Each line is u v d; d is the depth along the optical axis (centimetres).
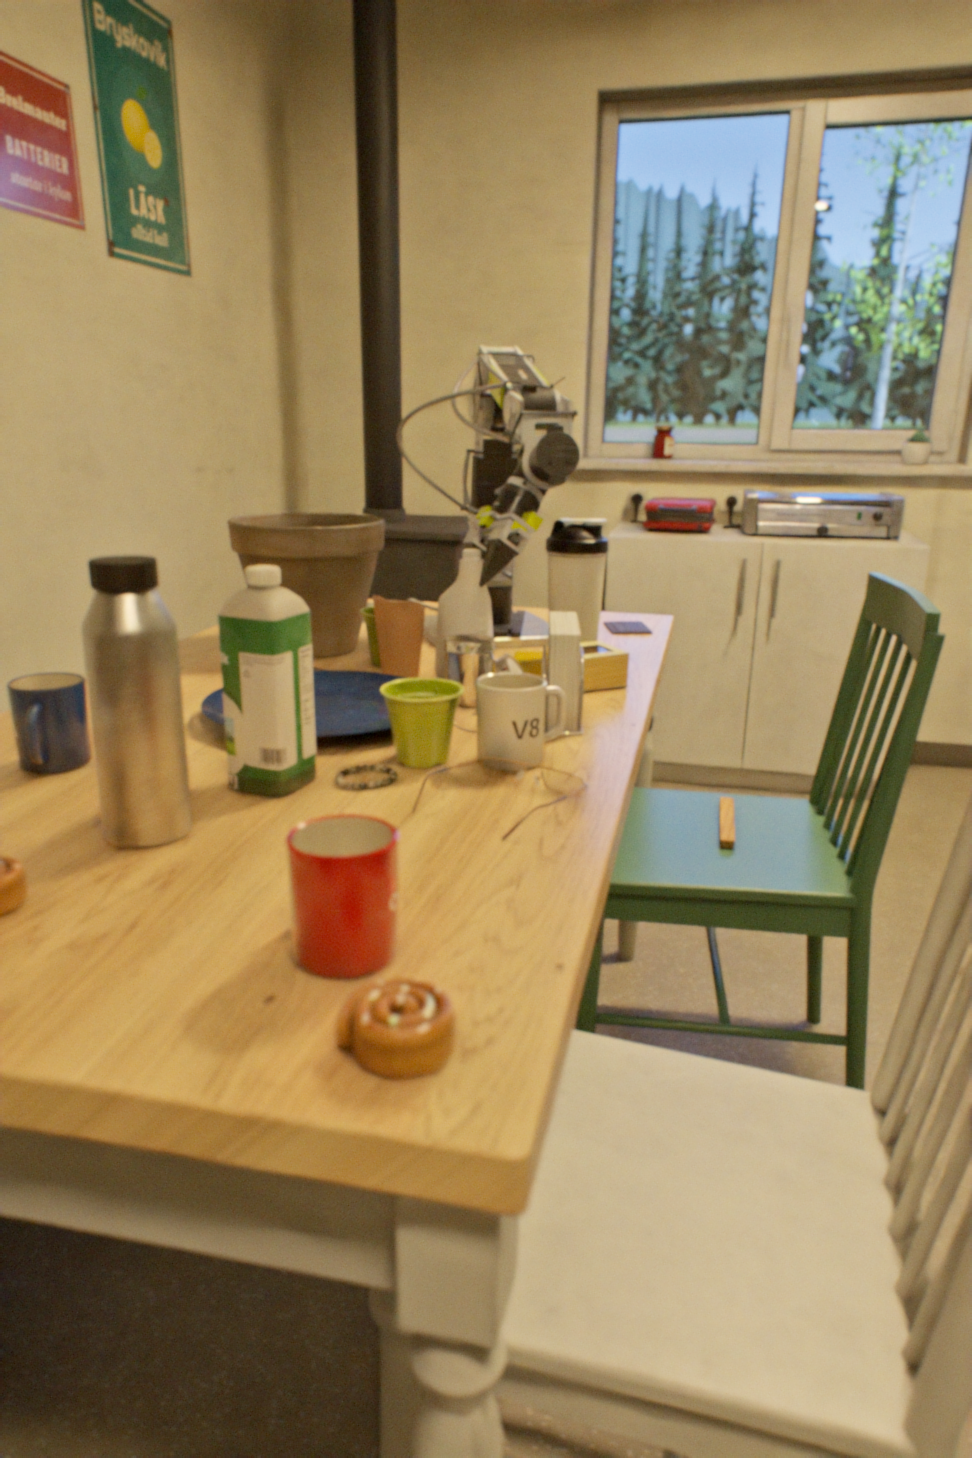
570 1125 102.5
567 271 329.5
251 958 75.2
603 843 95.9
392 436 308.2
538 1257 86.8
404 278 341.4
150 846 93.6
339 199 339.0
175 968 73.8
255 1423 121.5
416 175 331.5
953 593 331.4
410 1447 86.4
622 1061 112.6
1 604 215.8
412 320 344.7
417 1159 57.1
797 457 342.6
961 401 327.2
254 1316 135.2
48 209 221.3
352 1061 63.5
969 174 308.6
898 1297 83.8
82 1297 138.0
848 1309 82.5
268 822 99.8
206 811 102.3
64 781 110.0
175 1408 123.2
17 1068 62.7
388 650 150.4
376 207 288.9
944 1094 85.0
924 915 244.4
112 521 252.3
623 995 208.9
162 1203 67.9
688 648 311.4
